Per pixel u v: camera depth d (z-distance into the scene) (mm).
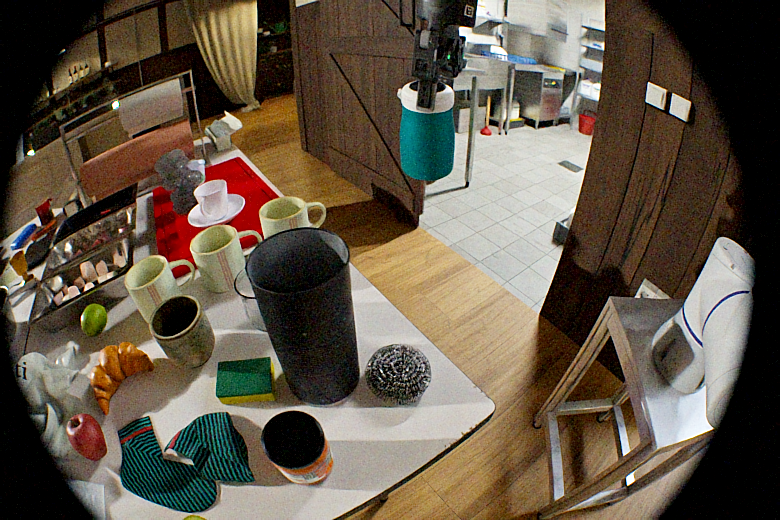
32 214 2169
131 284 491
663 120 682
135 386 407
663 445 371
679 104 581
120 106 774
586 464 893
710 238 658
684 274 794
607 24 680
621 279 1043
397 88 1668
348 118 2207
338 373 374
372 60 1728
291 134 3665
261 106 5174
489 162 2903
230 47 4335
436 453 355
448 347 1379
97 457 282
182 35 3884
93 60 3090
